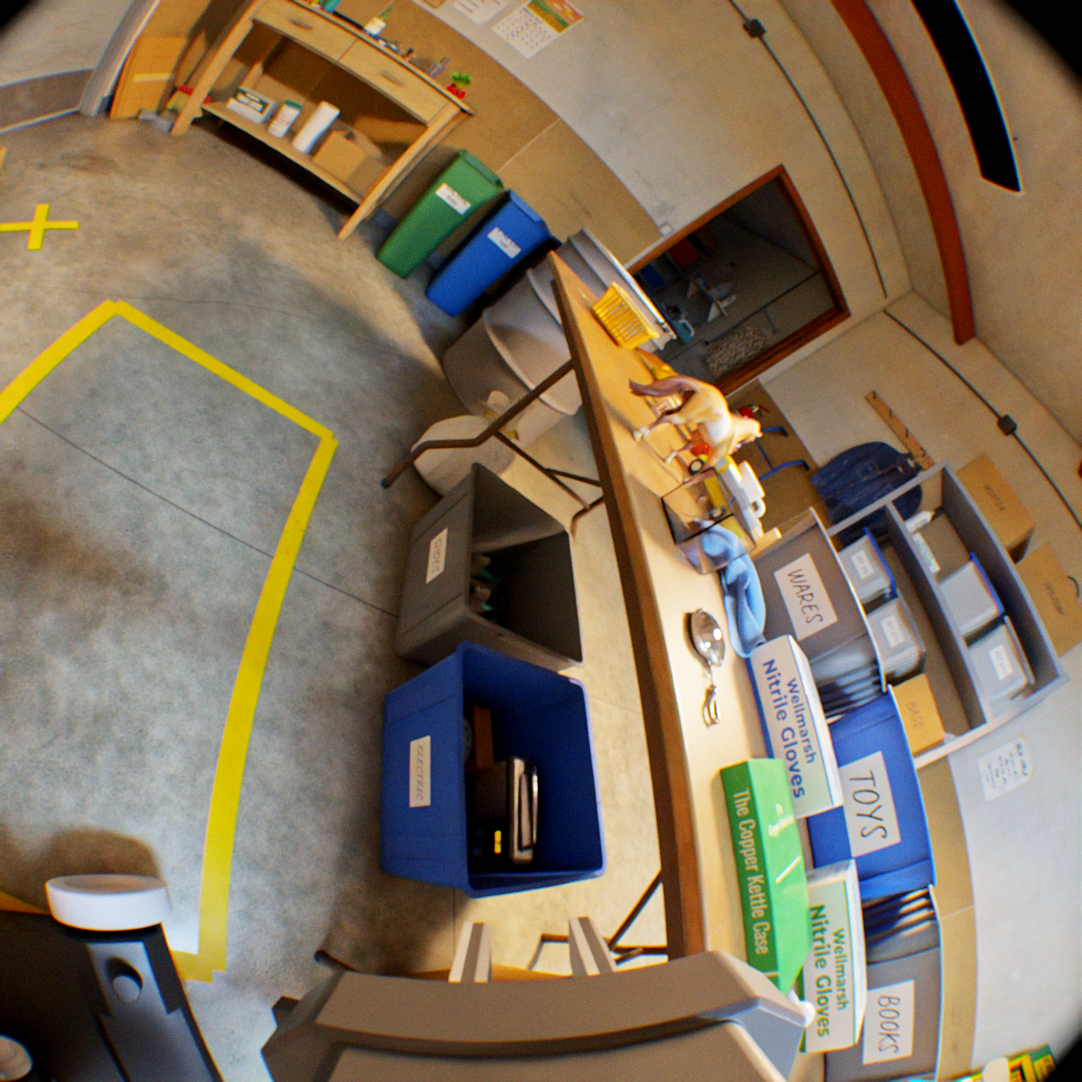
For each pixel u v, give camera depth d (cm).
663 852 30.0
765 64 121.2
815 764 38.2
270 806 66.4
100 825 41.0
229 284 111.0
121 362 74.0
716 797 29.1
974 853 95.8
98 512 61.9
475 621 88.1
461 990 6.7
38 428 53.4
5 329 46.4
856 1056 20.3
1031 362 119.6
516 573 144.0
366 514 119.0
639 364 102.3
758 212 326.2
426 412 163.2
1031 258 76.4
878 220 184.1
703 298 405.5
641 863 133.4
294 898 59.5
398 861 71.4
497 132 175.0
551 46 131.9
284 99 139.1
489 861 85.0
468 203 171.3
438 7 108.6
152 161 94.7
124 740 51.4
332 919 61.9
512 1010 6.0
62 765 40.4
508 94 156.3
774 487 268.3
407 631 103.8
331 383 130.5
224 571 80.8
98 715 49.4
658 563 40.8
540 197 207.8
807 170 171.5
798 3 71.4
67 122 55.3
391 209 208.1
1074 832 56.0
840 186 173.6
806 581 62.6
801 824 44.8
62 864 32.1
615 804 139.2
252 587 84.6
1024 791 89.1
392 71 111.6
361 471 124.6
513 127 172.8
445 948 73.3
